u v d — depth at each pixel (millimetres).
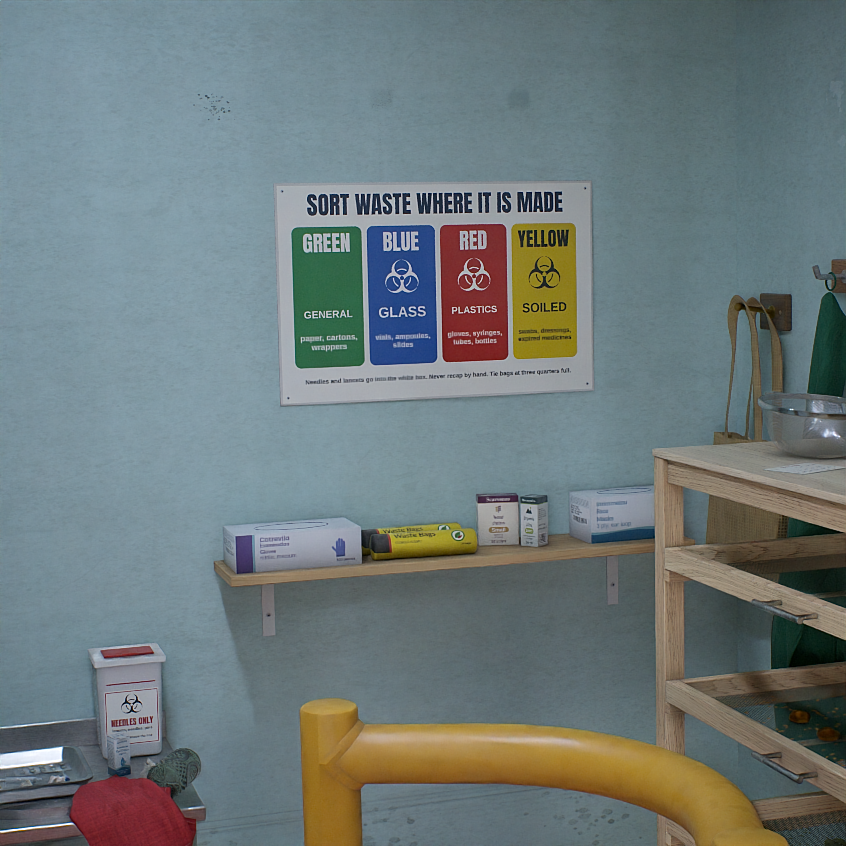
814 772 2265
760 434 3125
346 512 3136
